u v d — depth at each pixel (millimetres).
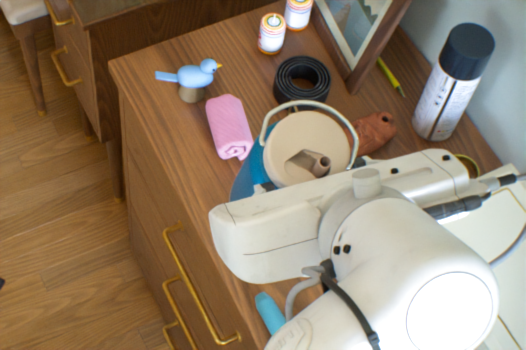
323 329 512
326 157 705
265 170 746
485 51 1142
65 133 2291
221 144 1249
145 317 2039
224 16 1696
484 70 1257
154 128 1318
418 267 493
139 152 1470
